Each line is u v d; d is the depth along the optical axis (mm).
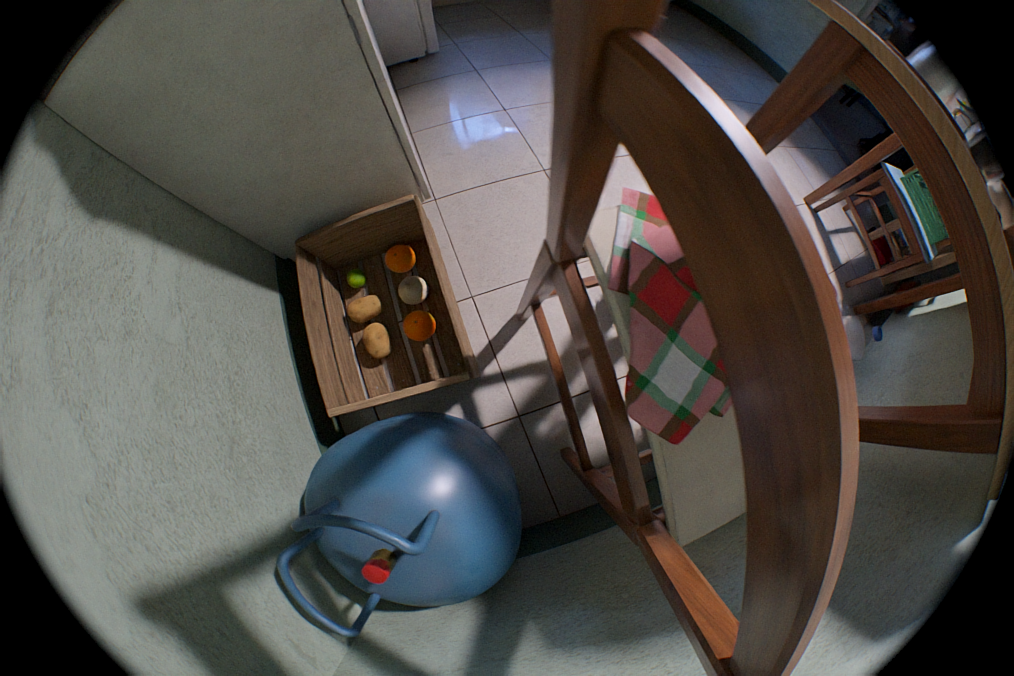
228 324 417
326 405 515
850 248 791
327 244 613
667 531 230
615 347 723
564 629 277
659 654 171
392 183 579
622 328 278
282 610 224
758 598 54
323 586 334
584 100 95
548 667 205
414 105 863
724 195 57
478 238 770
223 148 289
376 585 288
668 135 66
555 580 410
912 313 465
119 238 186
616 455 292
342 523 221
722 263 68
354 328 723
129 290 207
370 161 489
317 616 197
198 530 194
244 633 138
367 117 383
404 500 317
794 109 211
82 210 108
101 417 127
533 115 849
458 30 976
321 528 303
